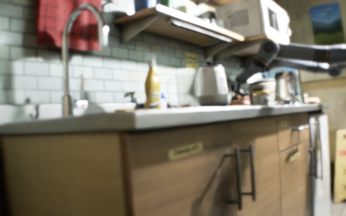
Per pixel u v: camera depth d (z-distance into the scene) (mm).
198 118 706
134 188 573
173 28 1476
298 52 1227
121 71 1355
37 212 776
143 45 1481
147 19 1280
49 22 1009
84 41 1132
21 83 982
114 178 593
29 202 799
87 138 638
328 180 1974
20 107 960
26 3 1008
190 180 716
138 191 581
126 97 1367
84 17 1126
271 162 1134
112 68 1315
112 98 1302
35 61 1029
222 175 835
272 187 1130
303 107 1450
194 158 735
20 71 982
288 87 1766
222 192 829
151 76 1259
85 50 1207
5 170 882
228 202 840
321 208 1772
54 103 1080
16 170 837
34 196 780
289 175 1303
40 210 766
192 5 1859
